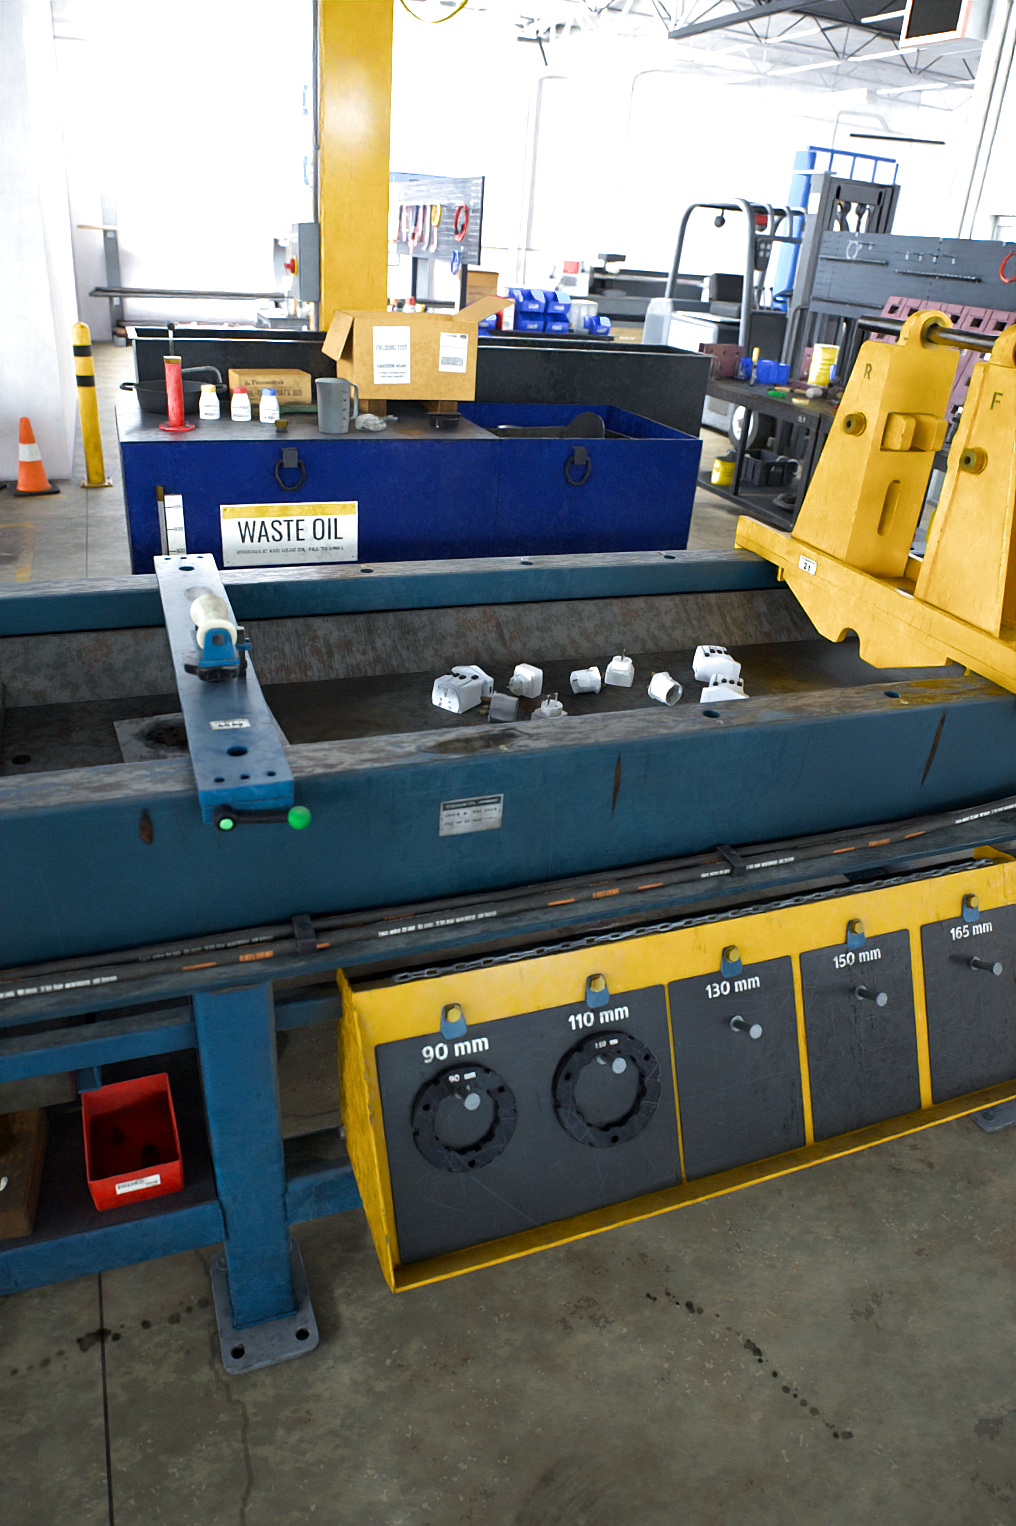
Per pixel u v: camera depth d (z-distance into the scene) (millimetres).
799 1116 1537
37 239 5694
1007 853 1822
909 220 16301
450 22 11656
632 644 2087
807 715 1495
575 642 2049
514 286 7864
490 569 2025
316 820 1251
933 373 1896
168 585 1743
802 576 2125
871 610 1936
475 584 2012
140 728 1621
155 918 1235
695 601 2193
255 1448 1411
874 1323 1652
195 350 3503
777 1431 1483
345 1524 1331
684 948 1465
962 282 5477
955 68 13464
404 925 1307
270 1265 1510
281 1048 2129
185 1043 1308
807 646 2192
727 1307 1665
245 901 1272
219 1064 1275
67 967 1185
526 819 1373
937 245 5607
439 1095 1316
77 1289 1607
